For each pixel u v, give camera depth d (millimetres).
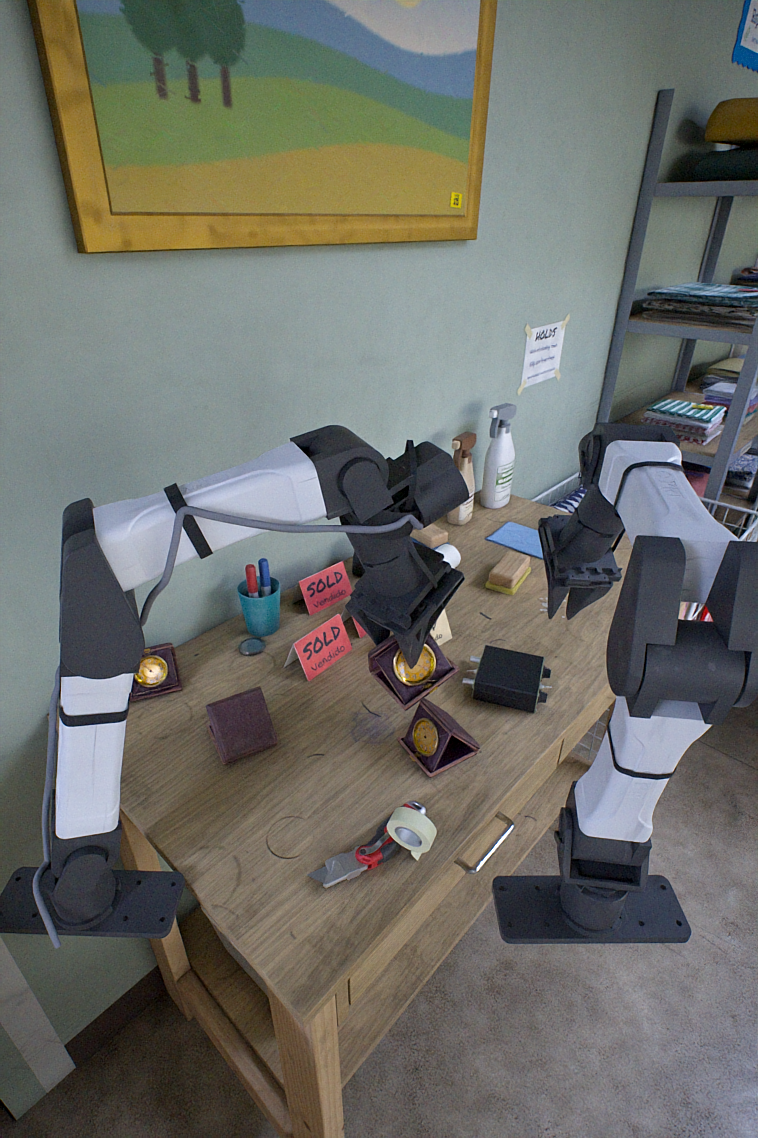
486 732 902
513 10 1136
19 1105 1210
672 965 1454
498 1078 1270
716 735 2078
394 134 1015
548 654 1056
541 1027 1348
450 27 1021
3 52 637
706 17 1657
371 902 684
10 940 1050
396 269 1153
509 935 642
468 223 1221
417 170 1079
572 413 1918
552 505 1951
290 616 1160
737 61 1882
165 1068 1290
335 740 891
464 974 1442
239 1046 1171
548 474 1948
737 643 427
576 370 1835
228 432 1007
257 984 1236
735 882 1630
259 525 500
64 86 664
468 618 1150
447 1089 1255
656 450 567
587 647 1072
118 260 790
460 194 1178
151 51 718
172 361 893
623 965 1455
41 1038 1188
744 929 1525
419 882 704
